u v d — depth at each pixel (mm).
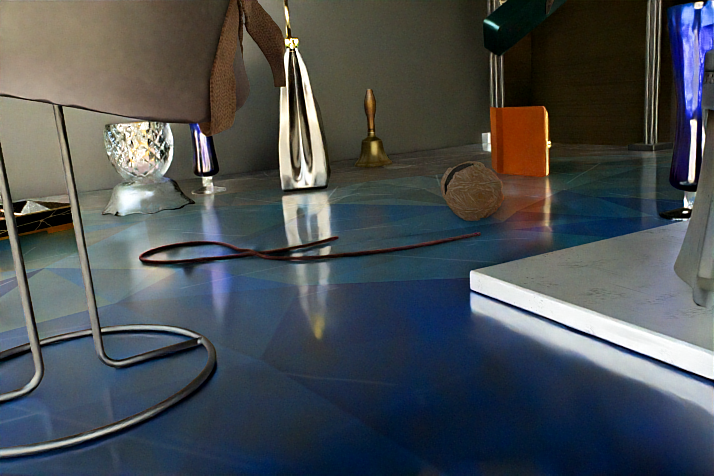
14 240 315
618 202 731
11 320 459
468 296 437
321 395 306
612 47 1551
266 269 549
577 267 434
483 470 236
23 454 269
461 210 671
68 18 238
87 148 1227
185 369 349
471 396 294
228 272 548
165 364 358
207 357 363
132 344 393
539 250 544
